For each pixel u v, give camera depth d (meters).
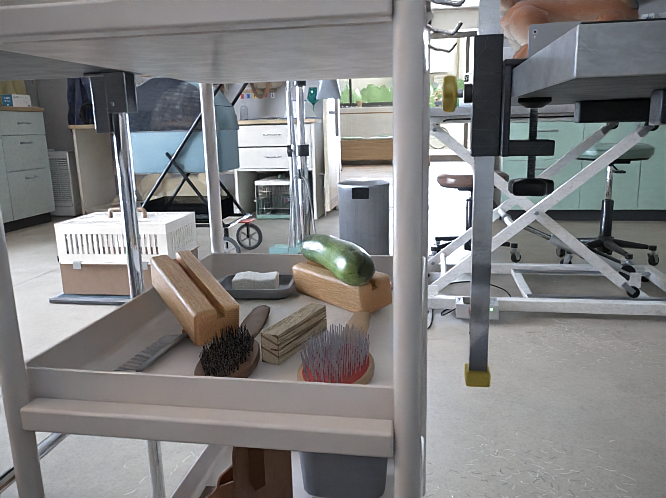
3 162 3.812
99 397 0.449
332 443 0.398
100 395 0.448
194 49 0.453
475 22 8.977
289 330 0.555
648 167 3.636
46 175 4.237
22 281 2.623
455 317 1.995
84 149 4.427
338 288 0.695
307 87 4.416
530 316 1.986
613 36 0.272
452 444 1.211
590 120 0.635
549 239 2.161
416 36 0.333
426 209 0.792
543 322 1.924
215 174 0.834
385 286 0.685
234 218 4.276
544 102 0.510
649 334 1.794
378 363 0.542
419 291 0.369
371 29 0.378
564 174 3.730
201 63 0.553
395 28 0.336
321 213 4.302
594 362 1.599
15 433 0.445
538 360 1.622
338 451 0.399
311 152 4.047
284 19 0.342
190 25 0.352
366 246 2.717
